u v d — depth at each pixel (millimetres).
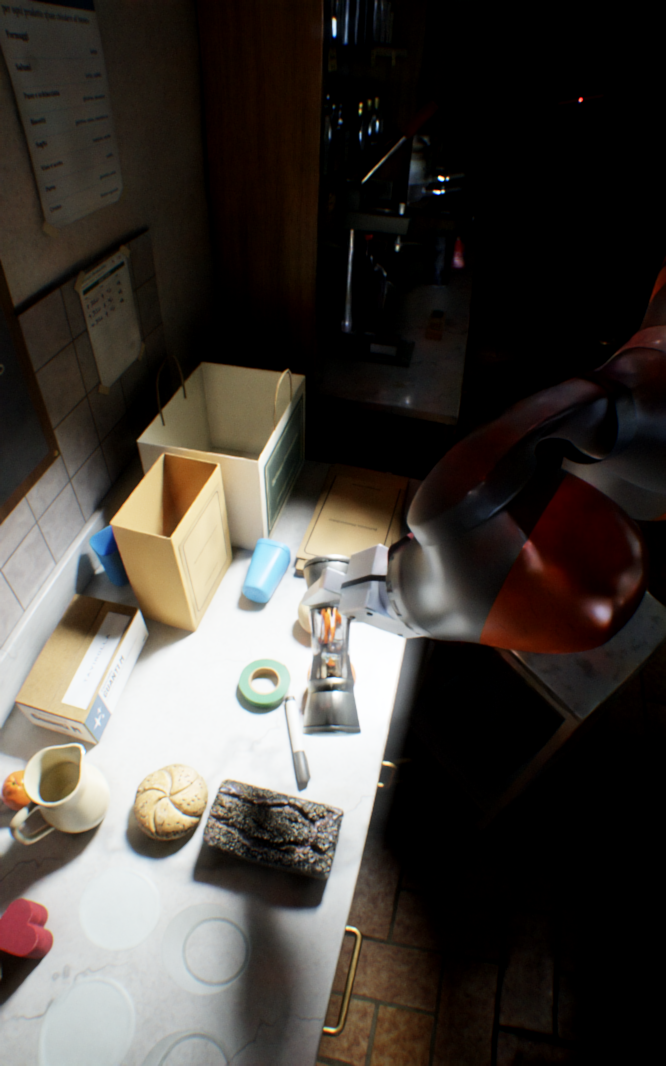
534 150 6969
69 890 628
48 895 620
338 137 1257
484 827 1458
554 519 341
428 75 2882
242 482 937
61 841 671
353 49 1113
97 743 774
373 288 1603
